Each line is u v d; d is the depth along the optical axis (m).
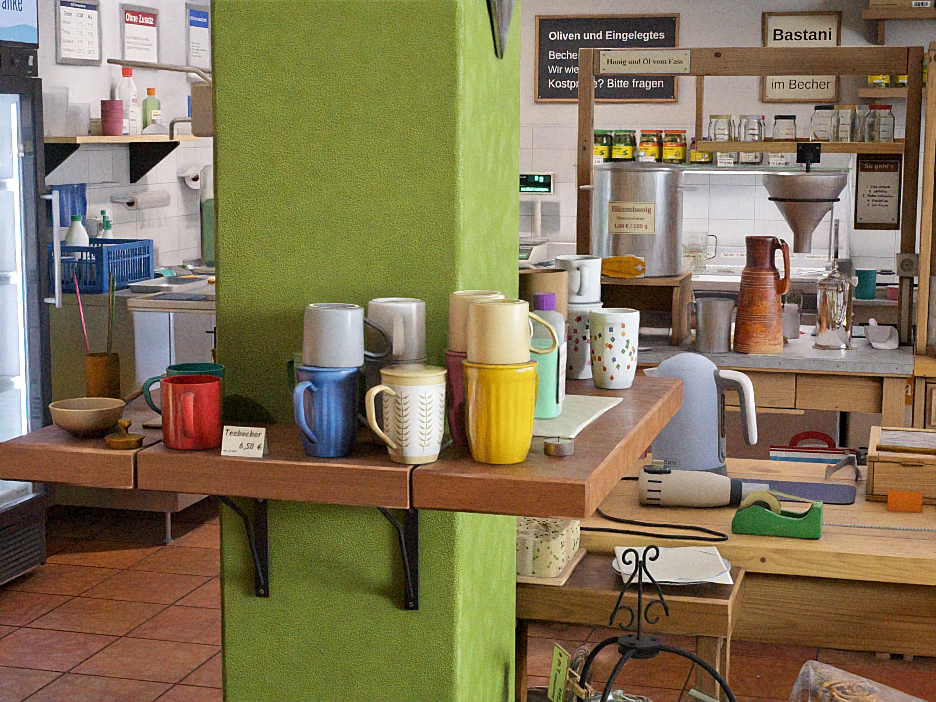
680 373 3.134
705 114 7.108
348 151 2.169
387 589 2.239
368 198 2.171
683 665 4.583
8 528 5.182
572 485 1.900
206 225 2.378
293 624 2.284
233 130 2.208
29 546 5.355
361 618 2.256
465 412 1.989
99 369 2.241
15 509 5.206
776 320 4.648
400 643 2.245
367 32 2.140
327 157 2.178
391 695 2.259
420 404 1.956
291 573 2.275
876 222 4.878
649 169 4.775
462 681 2.239
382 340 2.057
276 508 2.267
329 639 2.273
